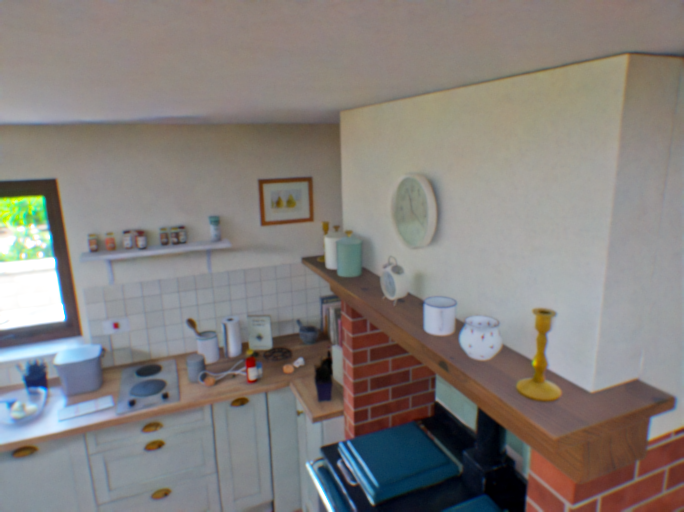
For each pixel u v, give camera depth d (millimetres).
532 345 1048
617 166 812
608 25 591
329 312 3052
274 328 3117
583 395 904
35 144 2393
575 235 907
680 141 863
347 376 2150
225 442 2520
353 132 1835
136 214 2648
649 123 821
